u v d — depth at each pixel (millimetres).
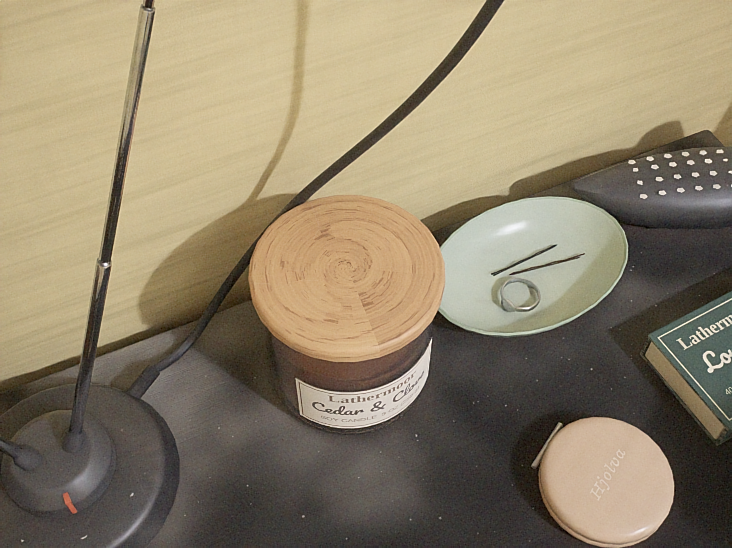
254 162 481
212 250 521
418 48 470
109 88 404
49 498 431
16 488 434
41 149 413
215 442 493
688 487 479
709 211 551
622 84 574
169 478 463
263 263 442
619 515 451
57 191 436
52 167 424
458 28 471
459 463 486
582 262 558
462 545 460
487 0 332
